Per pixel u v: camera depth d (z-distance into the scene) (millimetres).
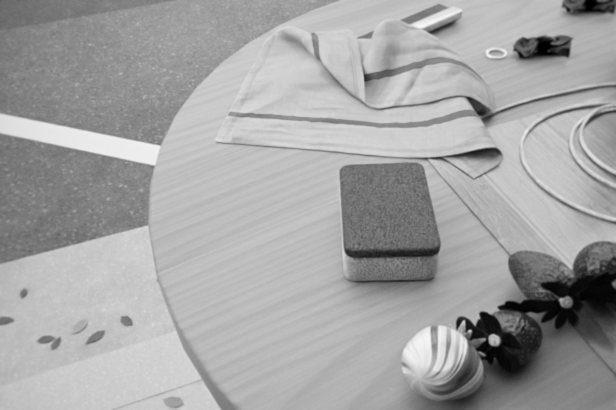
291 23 732
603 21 686
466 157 520
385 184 454
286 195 500
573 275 381
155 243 467
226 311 414
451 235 456
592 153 516
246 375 377
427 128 550
